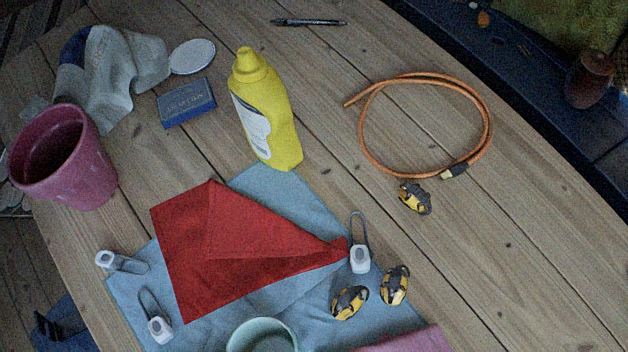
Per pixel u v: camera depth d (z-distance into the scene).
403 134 0.596
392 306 0.550
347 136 0.594
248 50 0.402
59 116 0.488
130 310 0.546
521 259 0.564
